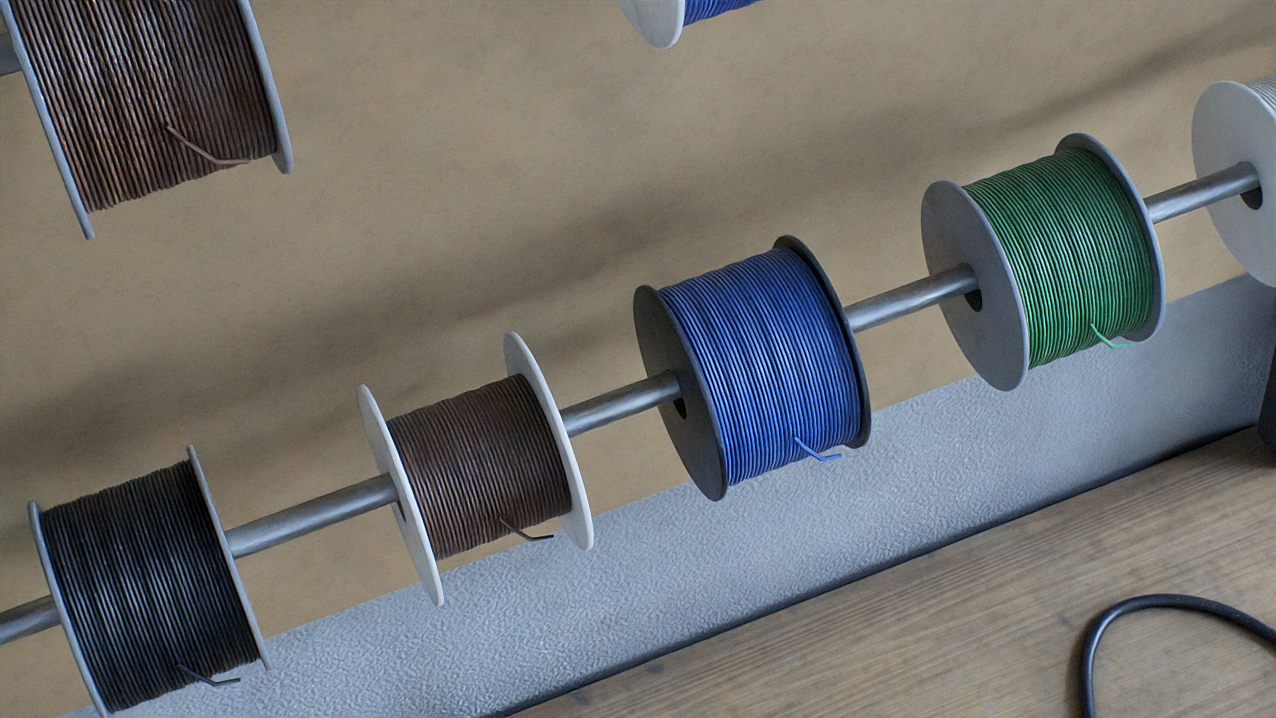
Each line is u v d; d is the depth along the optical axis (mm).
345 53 797
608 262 930
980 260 851
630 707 1173
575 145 874
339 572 1008
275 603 1006
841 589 1210
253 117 616
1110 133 998
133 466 907
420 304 904
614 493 1046
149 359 867
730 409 814
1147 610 1190
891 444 1146
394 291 893
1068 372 1162
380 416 796
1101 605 1193
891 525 1201
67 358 850
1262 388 1249
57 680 985
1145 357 1181
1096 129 993
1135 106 992
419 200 863
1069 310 845
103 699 781
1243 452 1250
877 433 1135
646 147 890
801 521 1165
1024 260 837
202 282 849
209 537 778
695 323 819
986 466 1196
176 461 914
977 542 1224
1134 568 1207
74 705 1002
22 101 758
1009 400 1160
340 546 995
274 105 606
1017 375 855
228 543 804
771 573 1189
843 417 832
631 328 966
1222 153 907
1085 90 971
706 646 1193
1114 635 1181
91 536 777
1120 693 1159
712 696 1174
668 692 1177
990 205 848
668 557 1141
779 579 1196
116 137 602
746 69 881
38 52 587
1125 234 845
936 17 902
